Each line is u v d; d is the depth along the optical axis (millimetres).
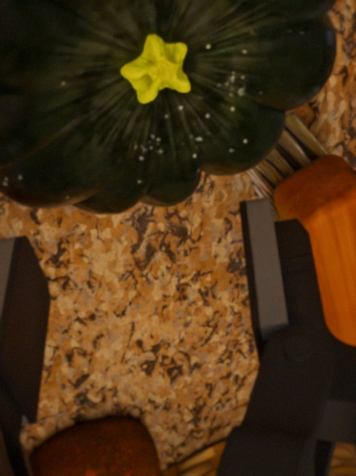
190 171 270
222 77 253
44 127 232
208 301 417
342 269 342
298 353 139
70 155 243
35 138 232
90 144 245
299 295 158
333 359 141
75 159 245
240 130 265
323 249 326
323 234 320
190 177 272
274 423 132
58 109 231
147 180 266
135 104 247
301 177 326
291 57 256
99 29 224
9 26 209
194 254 388
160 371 439
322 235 320
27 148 232
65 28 218
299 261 164
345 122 376
